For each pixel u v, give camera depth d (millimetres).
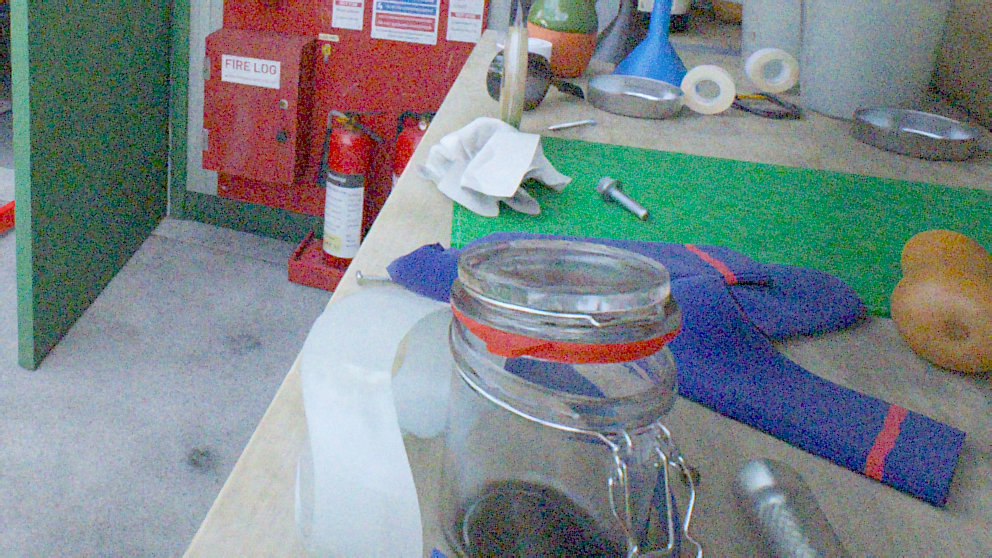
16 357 1998
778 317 536
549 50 1073
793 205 720
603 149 843
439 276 542
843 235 666
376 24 2354
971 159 852
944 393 480
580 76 1125
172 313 2198
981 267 522
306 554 362
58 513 1542
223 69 2408
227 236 2630
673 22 1395
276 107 2361
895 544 375
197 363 1991
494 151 708
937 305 491
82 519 1530
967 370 489
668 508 310
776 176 784
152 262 2458
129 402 1848
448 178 701
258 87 2373
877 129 873
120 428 1767
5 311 2189
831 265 617
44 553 1455
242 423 1790
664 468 311
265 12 2485
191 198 2716
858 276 602
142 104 2458
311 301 2270
